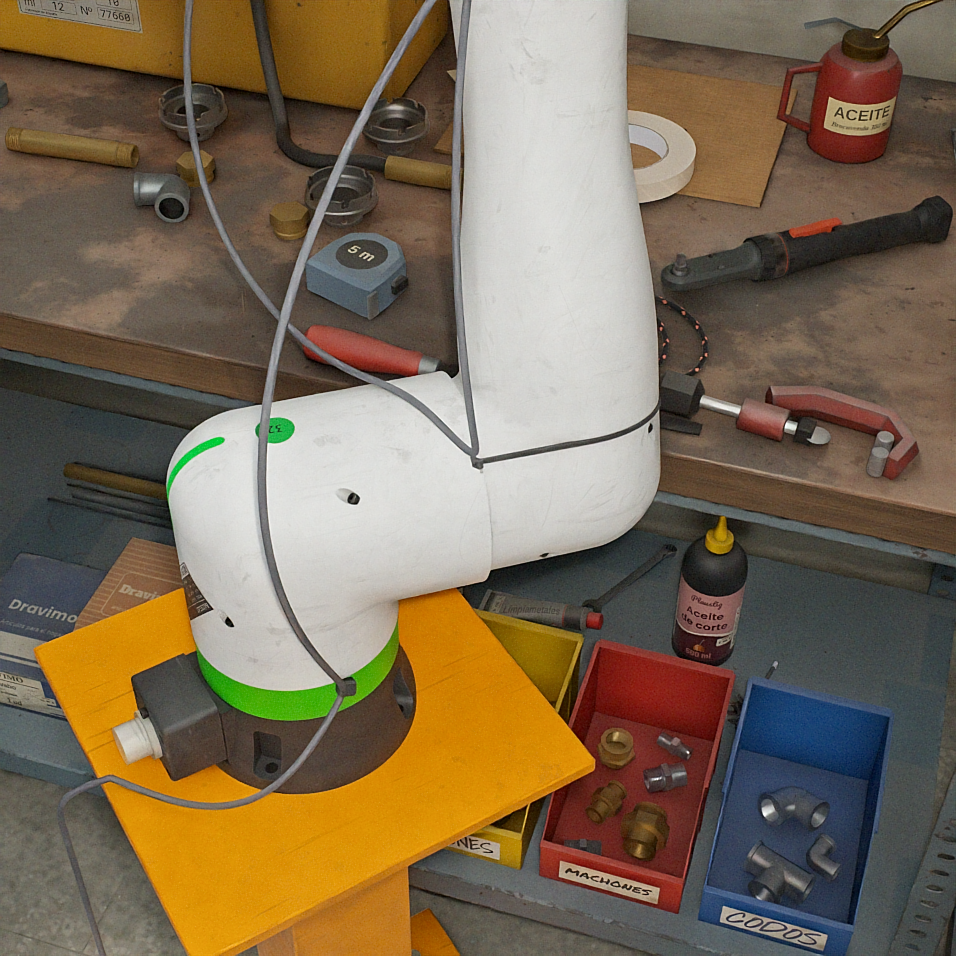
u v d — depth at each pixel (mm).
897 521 1059
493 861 1617
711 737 1729
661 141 1356
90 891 1795
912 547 1112
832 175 1353
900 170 1360
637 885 1554
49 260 1250
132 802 1002
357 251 1202
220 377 1172
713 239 1279
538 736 1043
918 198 1326
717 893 1519
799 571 1935
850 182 1345
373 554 890
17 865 1820
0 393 2185
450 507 894
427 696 1068
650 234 1284
